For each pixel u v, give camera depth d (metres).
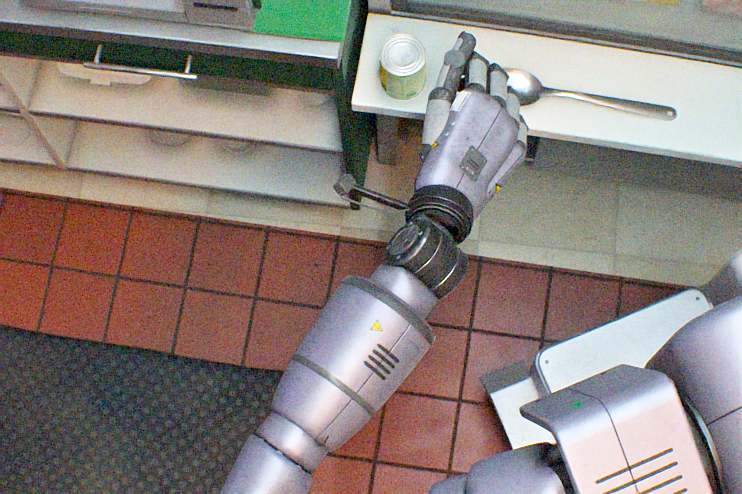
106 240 2.894
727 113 2.145
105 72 2.477
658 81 2.164
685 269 2.844
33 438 2.754
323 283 2.853
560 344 2.515
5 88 2.411
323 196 2.787
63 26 2.035
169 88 2.520
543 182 2.912
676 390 1.330
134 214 2.911
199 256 2.878
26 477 2.728
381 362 1.598
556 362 2.504
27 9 2.046
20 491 2.719
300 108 2.501
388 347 1.599
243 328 2.827
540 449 1.383
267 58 2.039
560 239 2.871
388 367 1.604
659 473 1.236
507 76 1.867
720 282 1.389
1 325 2.832
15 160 2.829
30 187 2.936
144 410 2.769
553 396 1.374
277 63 2.120
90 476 2.727
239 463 1.586
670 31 2.206
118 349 2.810
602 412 1.239
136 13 2.004
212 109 2.505
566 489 1.311
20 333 2.825
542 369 2.501
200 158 2.819
